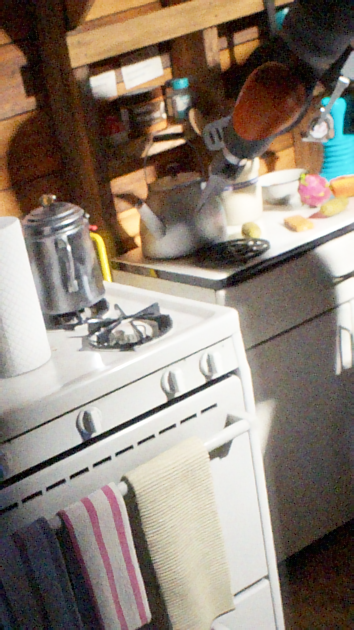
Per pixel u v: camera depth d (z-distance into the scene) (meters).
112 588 1.700
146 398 1.718
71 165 2.346
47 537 1.590
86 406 1.661
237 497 1.904
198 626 1.821
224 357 1.785
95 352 1.779
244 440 1.863
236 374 1.825
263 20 2.559
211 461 1.835
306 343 2.206
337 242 2.156
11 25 2.204
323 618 2.293
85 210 2.380
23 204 2.364
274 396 2.206
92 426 1.650
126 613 1.740
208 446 1.733
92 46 2.141
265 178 2.508
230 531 1.924
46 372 1.746
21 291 1.707
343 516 2.476
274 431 2.243
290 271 2.109
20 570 1.581
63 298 1.914
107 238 2.348
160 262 2.222
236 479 1.886
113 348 1.759
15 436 1.605
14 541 1.572
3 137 2.280
